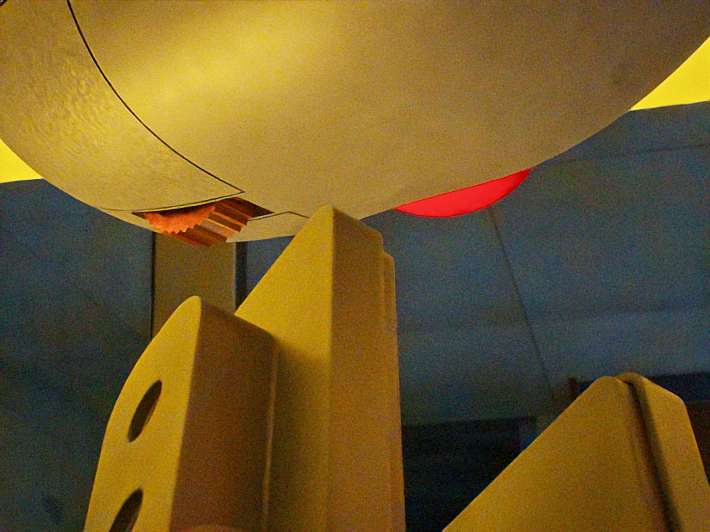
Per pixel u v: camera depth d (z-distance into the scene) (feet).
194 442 0.320
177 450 0.318
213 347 0.350
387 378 0.344
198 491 0.310
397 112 0.554
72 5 0.557
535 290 8.843
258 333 0.367
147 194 0.637
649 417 0.403
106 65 0.560
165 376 0.357
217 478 0.316
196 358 0.343
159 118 0.572
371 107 0.549
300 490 0.306
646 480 0.383
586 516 0.396
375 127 0.564
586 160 6.989
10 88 0.606
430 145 0.584
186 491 0.307
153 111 0.569
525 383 10.940
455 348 9.998
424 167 0.605
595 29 0.546
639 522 0.373
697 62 0.856
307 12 0.508
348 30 0.511
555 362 10.399
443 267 8.402
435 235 7.901
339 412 0.315
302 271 0.377
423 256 8.215
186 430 0.322
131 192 0.638
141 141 0.589
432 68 0.532
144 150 0.595
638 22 0.557
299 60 0.525
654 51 0.582
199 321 0.354
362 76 0.531
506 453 13.298
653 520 0.370
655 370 10.670
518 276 8.587
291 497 0.308
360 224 0.384
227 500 0.313
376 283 0.365
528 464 0.436
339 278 0.356
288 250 0.398
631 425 0.400
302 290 0.370
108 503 0.347
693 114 6.535
